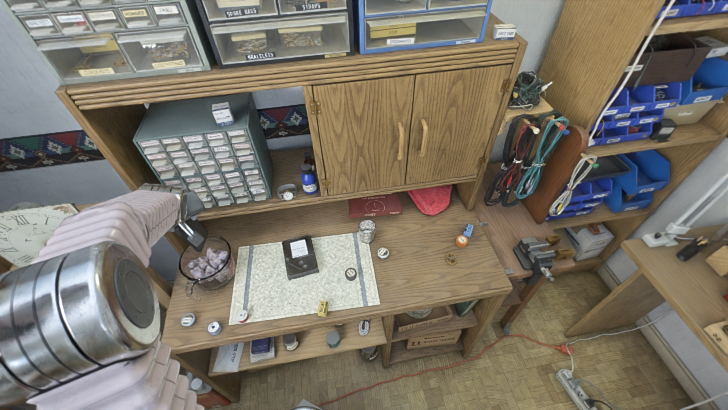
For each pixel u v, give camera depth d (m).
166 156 0.933
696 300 0.971
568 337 1.598
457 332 1.413
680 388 1.445
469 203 1.233
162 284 1.048
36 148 1.100
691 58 0.943
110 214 0.368
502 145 1.459
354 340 1.247
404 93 0.849
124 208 0.385
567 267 1.117
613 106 1.038
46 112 1.021
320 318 0.995
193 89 0.749
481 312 1.259
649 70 0.964
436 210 1.226
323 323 0.990
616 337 1.596
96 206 0.393
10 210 0.748
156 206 0.481
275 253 1.150
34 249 0.771
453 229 1.205
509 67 0.846
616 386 1.456
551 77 1.117
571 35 1.007
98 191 1.269
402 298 1.031
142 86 0.724
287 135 1.231
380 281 1.072
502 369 1.514
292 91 1.108
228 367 1.190
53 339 0.240
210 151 0.943
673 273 1.031
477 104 0.913
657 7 0.758
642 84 0.996
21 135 1.060
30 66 0.923
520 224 1.238
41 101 0.995
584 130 0.971
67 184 1.222
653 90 0.997
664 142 1.125
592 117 0.975
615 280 1.718
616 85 0.985
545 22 1.084
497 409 1.410
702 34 1.160
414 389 1.469
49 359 0.242
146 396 0.288
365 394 1.461
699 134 1.149
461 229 1.204
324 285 1.063
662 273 1.032
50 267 0.260
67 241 0.328
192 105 0.948
